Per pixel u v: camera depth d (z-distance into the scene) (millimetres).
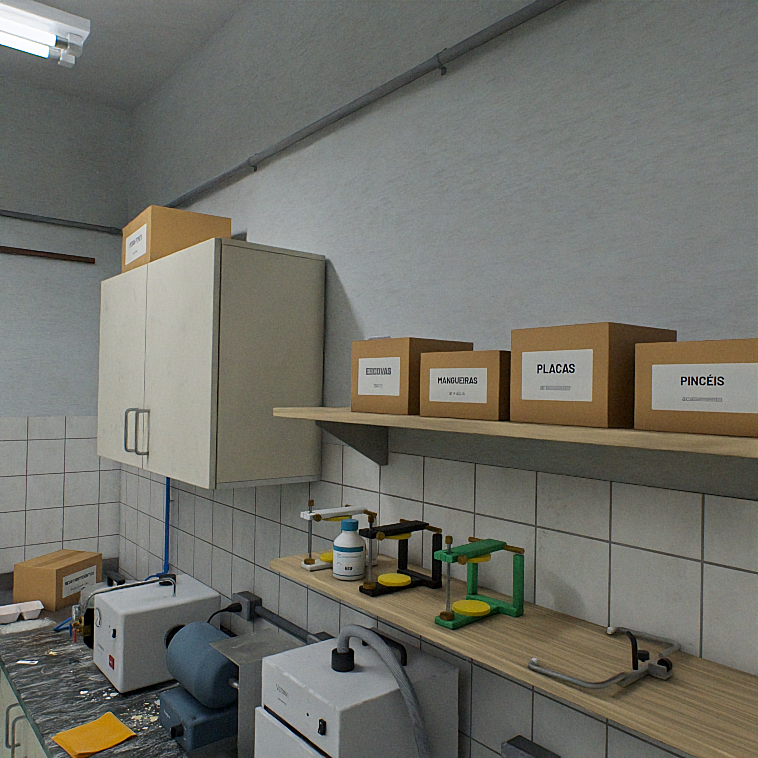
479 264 1313
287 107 1917
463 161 1355
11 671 1917
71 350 2865
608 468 1079
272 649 1463
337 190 1707
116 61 2556
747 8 924
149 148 2821
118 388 2046
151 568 2656
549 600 1153
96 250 2933
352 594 1210
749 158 918
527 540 1194
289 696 1172
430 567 1390
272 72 1993
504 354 1007
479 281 1312
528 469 1206
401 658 1228
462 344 1242
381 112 1571
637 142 1052
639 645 985
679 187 996
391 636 1372
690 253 981
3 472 2687
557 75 1176
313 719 1110
